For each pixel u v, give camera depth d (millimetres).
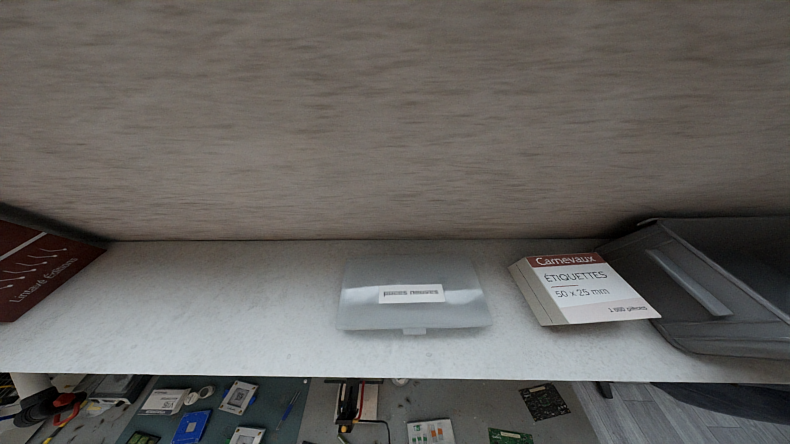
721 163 215
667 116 169
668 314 250
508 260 347
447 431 659
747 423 1133
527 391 725
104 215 321
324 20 118
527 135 186
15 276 295
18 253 298
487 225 341
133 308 303
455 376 234
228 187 256
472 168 224
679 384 622
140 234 383
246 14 116
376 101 160
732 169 222
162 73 143
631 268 290
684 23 118
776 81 145
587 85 148
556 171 227
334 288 318
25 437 658
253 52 132
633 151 201
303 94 155
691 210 296
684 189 253
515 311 285
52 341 273
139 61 137
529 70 140
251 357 253
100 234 384
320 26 121
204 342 267
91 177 241
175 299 312
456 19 118
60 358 258
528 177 236
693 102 159
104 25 121
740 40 125
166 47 130
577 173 229
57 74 144
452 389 736
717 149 198
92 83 149
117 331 280
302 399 725
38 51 132
